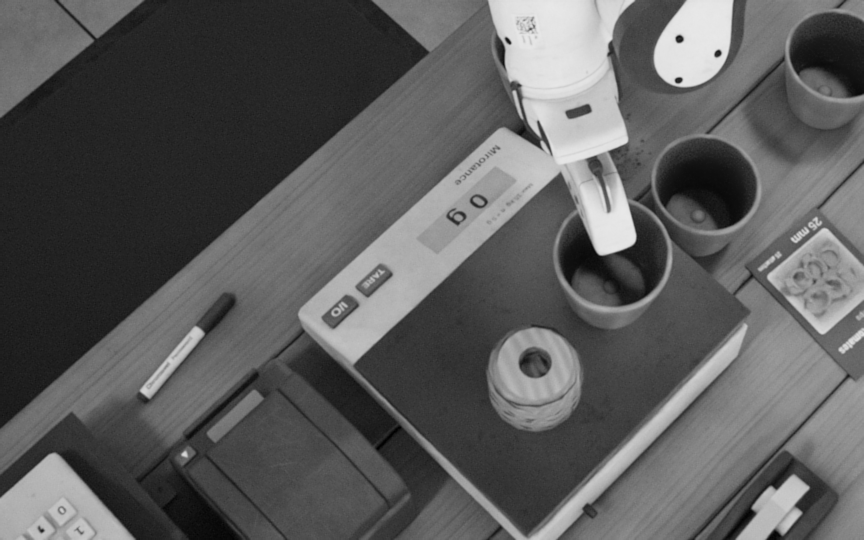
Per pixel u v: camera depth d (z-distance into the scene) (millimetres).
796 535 1540
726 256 1738
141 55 2890
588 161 1429
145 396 1666
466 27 1858
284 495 1501
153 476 1641
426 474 1642
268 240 1751
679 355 1583
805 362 1687
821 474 1637
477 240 1660
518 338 1502
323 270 1736
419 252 1672
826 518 1618
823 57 1814
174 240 2740
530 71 1418
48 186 2784
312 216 1762
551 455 1543
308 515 1498
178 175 2790
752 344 1696
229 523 1537
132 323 1712
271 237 1752
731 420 1662
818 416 1662
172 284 1731
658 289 1510
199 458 1532
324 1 2932
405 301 1635
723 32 1324
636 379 1573
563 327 1597
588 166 1425
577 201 1485
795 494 1533
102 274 2715
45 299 2697
